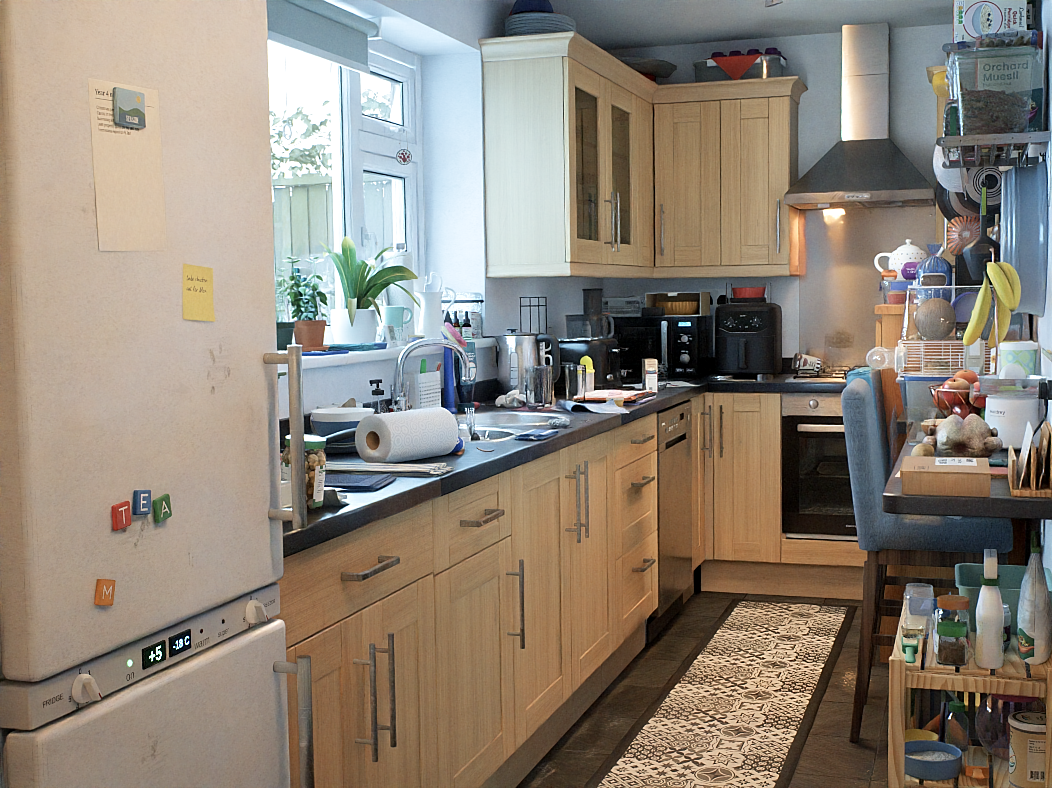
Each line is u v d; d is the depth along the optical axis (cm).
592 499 400.0
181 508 182.1
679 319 582.1
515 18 477.3
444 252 485.1
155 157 175.3
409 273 425.2
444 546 286.7
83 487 161.9
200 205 185.8
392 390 389.0
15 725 155.8
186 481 183.2
